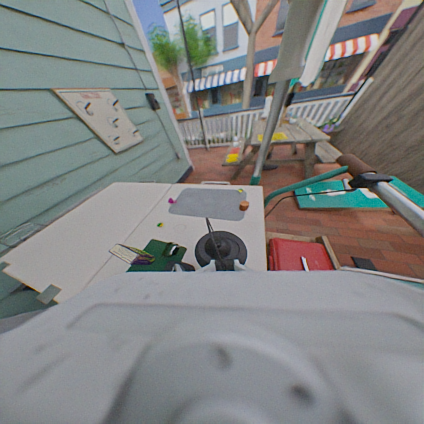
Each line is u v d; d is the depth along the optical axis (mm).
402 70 1347
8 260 369
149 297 62
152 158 1349
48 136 631
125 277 88
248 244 291
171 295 63
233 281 72
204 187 507
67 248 369
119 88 929
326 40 897
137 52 1020
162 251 310
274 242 291
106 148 896
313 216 1213
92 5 719
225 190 465
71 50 662
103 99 814
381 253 892
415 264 816
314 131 1210
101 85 810
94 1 719
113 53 853
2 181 528
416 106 1188
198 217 383
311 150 1271
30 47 543
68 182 729
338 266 256
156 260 294
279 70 199
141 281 80
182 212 409
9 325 592
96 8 740
